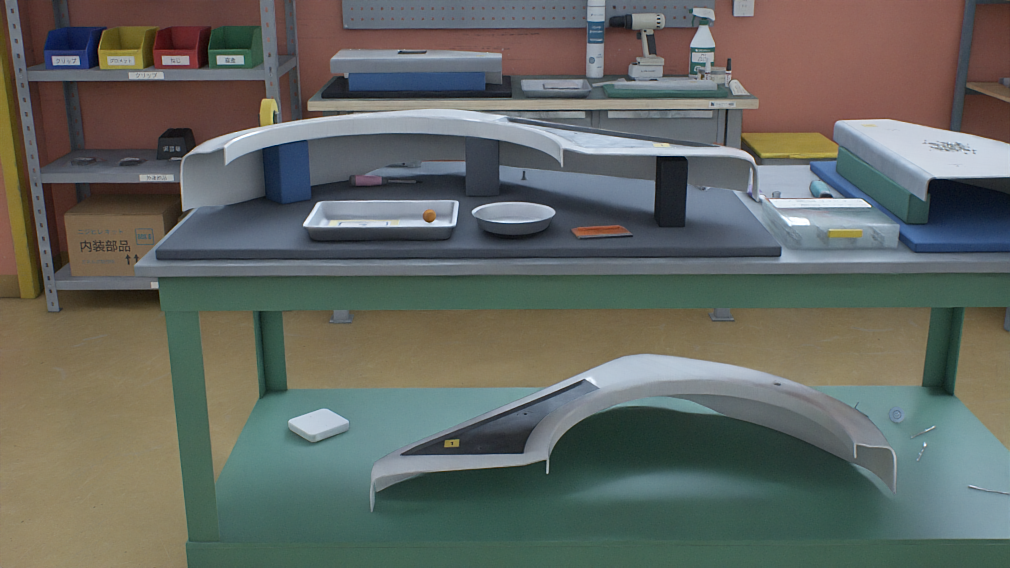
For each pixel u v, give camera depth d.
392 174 2.515
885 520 2.196
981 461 2.433
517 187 2.387
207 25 4.234
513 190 2.360
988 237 1.995
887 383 3.440
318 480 2.364
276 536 2.149
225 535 2.153
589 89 3.701
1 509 2.724
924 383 2.821
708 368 2.559
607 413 2.679
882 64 4.286
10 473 2.902
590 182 2.429
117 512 2.708
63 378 3.507
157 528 2.635
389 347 3.750
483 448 2.294
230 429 3.148
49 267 4.048
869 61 4.282
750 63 4.283
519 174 2.509
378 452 2.487
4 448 3.041
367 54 3.848
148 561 2.499
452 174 2.512
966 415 2.659
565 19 4.197
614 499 2.281
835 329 3.896
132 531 2.623
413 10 4.185
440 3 4.178
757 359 3.633
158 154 4.159
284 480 2.364
